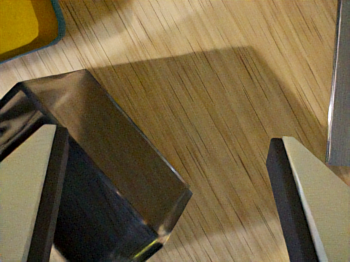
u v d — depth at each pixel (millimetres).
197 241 303
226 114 289
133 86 294
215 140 292
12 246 76
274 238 296
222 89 287
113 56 293
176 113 293
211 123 291
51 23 275
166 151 297
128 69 293
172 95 292
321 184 94
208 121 291
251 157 291
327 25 274
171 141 296
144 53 291
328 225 85
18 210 83
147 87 293
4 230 79
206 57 286
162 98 293
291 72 281
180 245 304
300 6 275
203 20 283
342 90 272
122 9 289
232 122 289
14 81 304
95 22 292
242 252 300
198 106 291
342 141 276
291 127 285
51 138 99
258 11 278
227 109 289
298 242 86
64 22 291
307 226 88
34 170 91
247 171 292
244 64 284
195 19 284
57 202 93
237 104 287
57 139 100
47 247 83
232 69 285
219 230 300
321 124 282
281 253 296
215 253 302
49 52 299
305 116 283
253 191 293
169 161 298
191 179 298
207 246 302
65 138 101
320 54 277
